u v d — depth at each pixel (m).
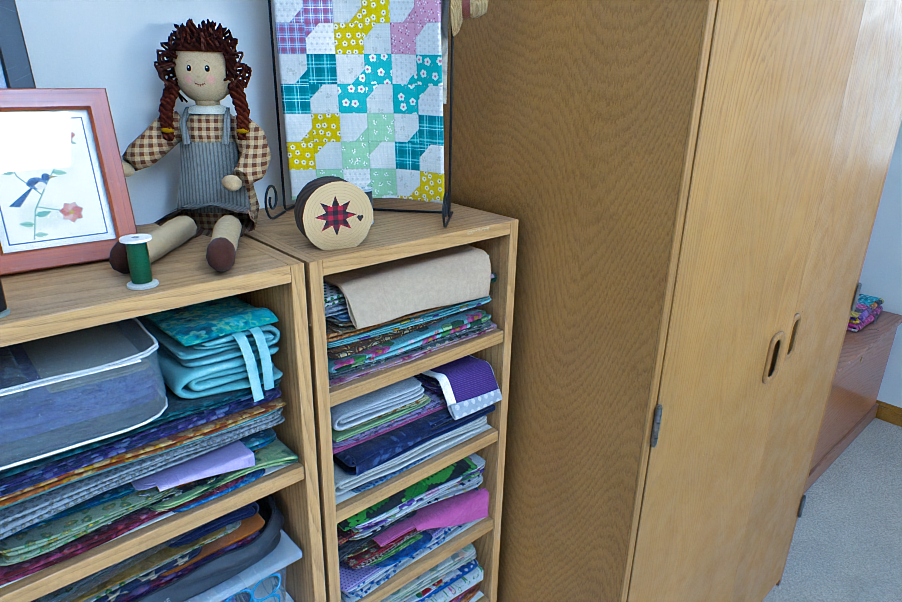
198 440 0.780
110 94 0.899
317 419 0.871
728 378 1.113
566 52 0.928
